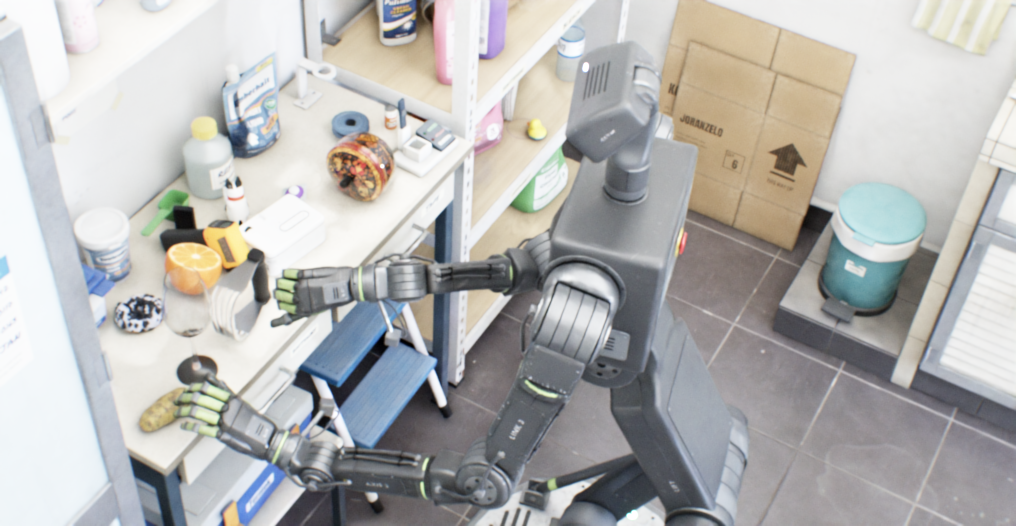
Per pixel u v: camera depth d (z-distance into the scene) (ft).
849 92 11.573
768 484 10.579
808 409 11.141
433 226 10.067
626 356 6.598
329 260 8.205
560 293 6.073
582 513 8.854
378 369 10.245
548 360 6.108
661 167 6.617
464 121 9.081
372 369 10.242
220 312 7.481
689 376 7.399
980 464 10.841
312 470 6.974
